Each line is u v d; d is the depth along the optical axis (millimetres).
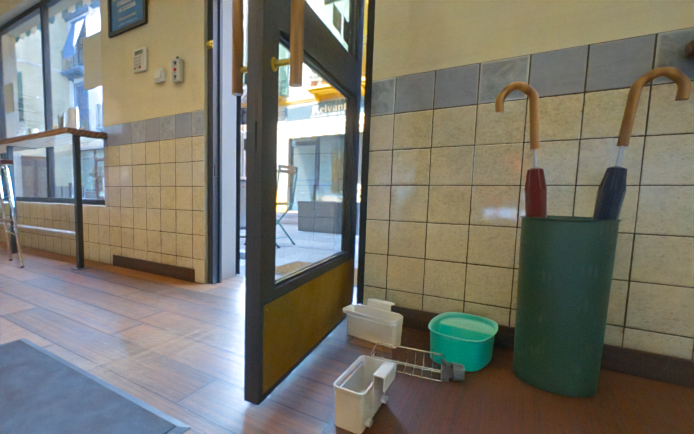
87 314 1668
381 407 966
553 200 1250
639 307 1148
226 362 1211
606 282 996
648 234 1124
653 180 1110
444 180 1439
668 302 1111
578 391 1025
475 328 1331
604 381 1122
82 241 2643
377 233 1608
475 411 955
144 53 2380
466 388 1068
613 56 1139
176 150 2308
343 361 1230
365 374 1041
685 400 1024
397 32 1499
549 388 1052
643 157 1118
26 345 1304
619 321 1177
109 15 2571
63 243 3229
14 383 1046
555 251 1018
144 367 1169
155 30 2340
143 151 2497
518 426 895
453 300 1452
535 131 1078
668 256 1104
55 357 1223
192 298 1941
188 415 920
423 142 1473
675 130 1076
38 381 1058
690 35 1046
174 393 1020
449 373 1099
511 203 1319
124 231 2690
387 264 1592
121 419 886
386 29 1523
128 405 944
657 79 1089
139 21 2390
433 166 1458
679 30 1057
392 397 1015
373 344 1373
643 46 1101
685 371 1093
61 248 3256
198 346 1334
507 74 1298
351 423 861
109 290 2079
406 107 1500
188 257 2315
